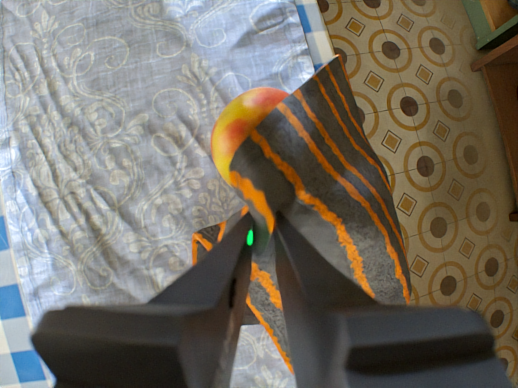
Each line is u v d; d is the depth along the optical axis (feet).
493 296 3.320
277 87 0.728
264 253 0.386
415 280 3.269
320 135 0.532
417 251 3.285
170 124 0.710
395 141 3.329
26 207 0.680
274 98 0.545
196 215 0.704
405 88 3.370
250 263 0.376
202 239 0.633
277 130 0.451
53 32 0.704
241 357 0.693
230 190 0.710
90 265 0.684
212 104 0.718
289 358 0.650
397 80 3.369
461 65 3.438
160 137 0.707
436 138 3.361
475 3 3.283
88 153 0.696
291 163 0.432
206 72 0.720
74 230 0.685
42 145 0.690
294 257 0.302
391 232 0.640
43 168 0.687
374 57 3.367
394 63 3.379
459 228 3.329
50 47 0.702
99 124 0.700
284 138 0.450
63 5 0.708
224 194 0.709
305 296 0.248
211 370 0.231
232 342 0.305
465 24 3.480
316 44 0.743
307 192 0.452
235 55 0.726
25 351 0.664
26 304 0.671
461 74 3.430
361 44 3.366
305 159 0.464
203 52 0.722
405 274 0.680
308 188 0.455
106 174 0.696
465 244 3.325
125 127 0.704
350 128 0.658
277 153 0.424
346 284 0.260
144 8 0.720
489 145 3.406
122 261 0.689
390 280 0.643
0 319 0.663
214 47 0.725
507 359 3.297
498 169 3.399
